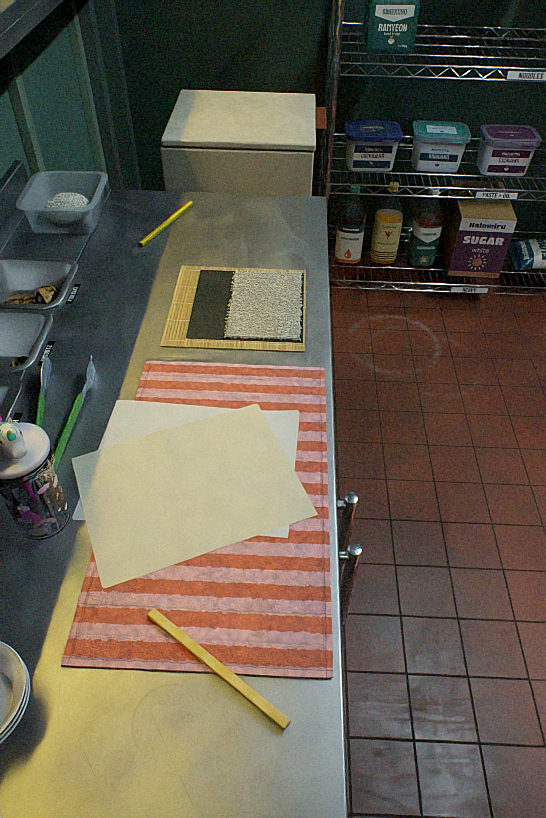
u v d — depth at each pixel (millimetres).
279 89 2331
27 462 682
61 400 947
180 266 1206
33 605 716
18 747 612
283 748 616
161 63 2283
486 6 2116
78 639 685
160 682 658
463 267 2409
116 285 1158
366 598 1665
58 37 1837
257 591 728
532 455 2026
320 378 985
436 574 1719
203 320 1083
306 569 749
